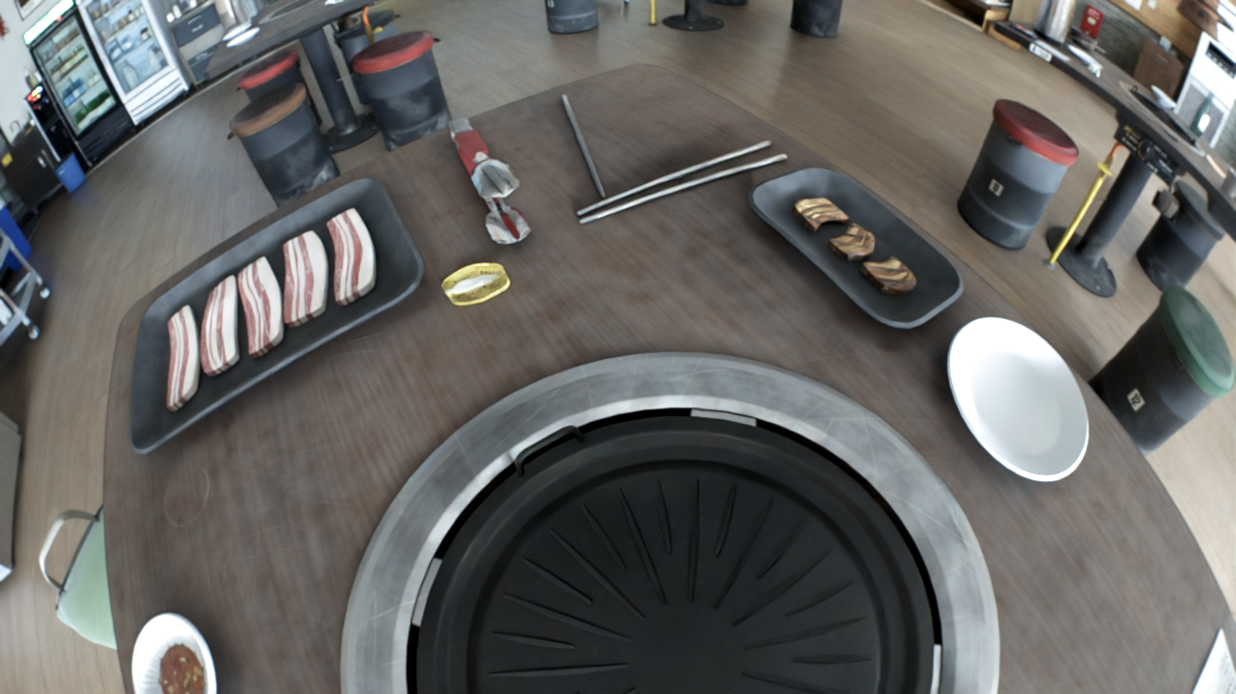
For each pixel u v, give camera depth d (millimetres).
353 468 313
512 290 390
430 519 288
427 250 428
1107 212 1100
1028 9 2629
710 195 440
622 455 312
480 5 3216
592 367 341
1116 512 233
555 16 2485
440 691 233
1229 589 544
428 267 415
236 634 248
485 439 316
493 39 2636
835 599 241
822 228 400
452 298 389
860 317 351
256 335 373
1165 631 168
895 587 247
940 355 326
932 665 212
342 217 452
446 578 268
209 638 245
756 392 320
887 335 340
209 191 2034
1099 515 236
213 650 240
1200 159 594
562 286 388
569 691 226
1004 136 1132
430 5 3467
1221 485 737
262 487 308
